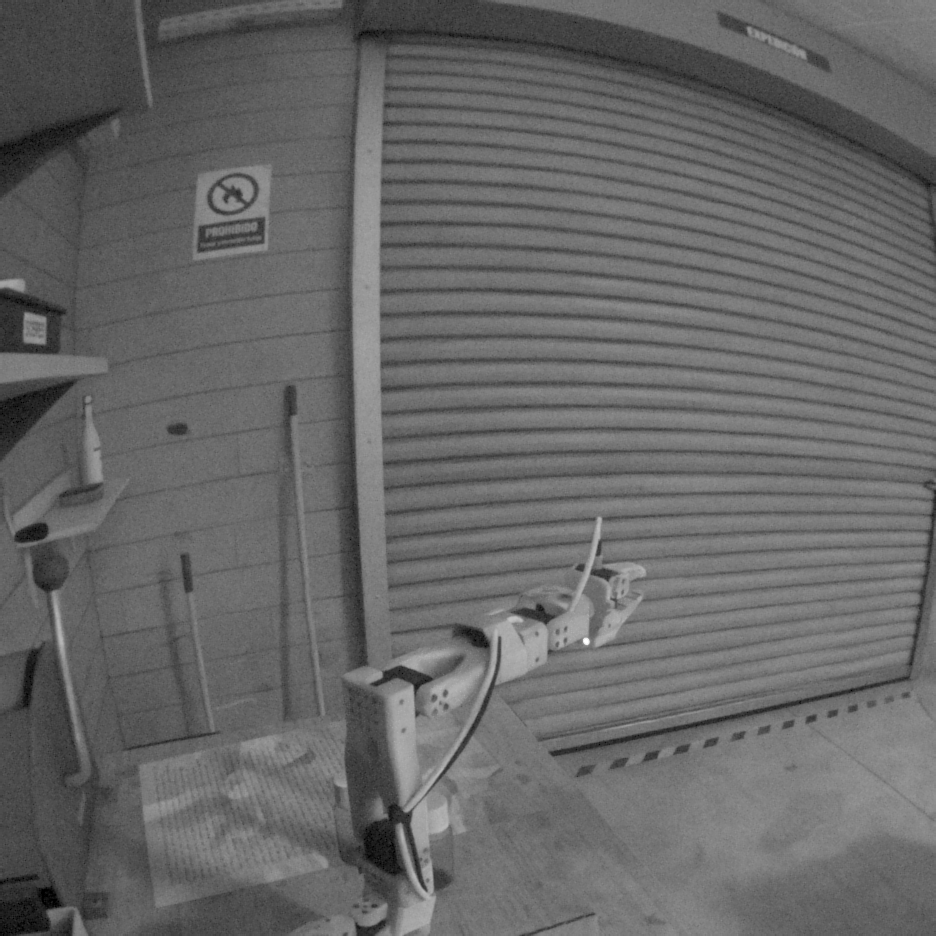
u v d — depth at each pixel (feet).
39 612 4.229
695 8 4.006
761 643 9.242
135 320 5.341
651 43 4.446
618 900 2.313
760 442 7.914
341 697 7.735
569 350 6.742
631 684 8.764
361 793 1.789
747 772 8.385
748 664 9.286
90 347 5.284
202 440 6.119
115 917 2.171
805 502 8.493
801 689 9.723
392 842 1.799
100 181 4.441
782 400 7.791
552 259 6.238
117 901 2.242
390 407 6.457
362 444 6.436
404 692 1.617
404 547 7.109
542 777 2.948
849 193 6.677
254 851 2.518
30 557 3.941
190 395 5.889
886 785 8.035
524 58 4.951
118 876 2.357
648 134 5.795
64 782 2.295
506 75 5.039
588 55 5.067
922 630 10.188
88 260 4.844
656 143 5.840
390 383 6.353
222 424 6.122
